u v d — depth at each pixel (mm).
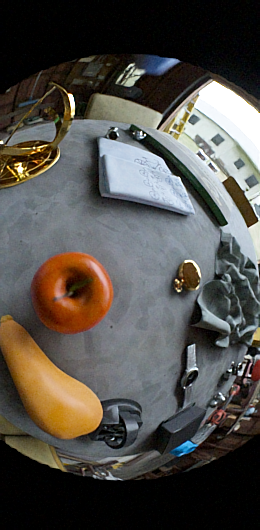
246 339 254
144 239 175
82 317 72
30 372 55
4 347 57
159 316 156
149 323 148
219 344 185
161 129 1337
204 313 165
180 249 202
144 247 171
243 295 237
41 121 1022
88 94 984
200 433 723
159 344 146
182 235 214
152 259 172
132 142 254
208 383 168
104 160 165
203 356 175
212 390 170
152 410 114
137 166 197
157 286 165
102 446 59
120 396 108
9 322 73
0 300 87
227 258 262
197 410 121
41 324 101
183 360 156
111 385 109
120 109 276
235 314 218
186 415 116
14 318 90
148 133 265
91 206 154
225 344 185
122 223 166
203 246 238
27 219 116
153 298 159
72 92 716
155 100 889
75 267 77
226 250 262
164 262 180
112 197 164
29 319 97
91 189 160
